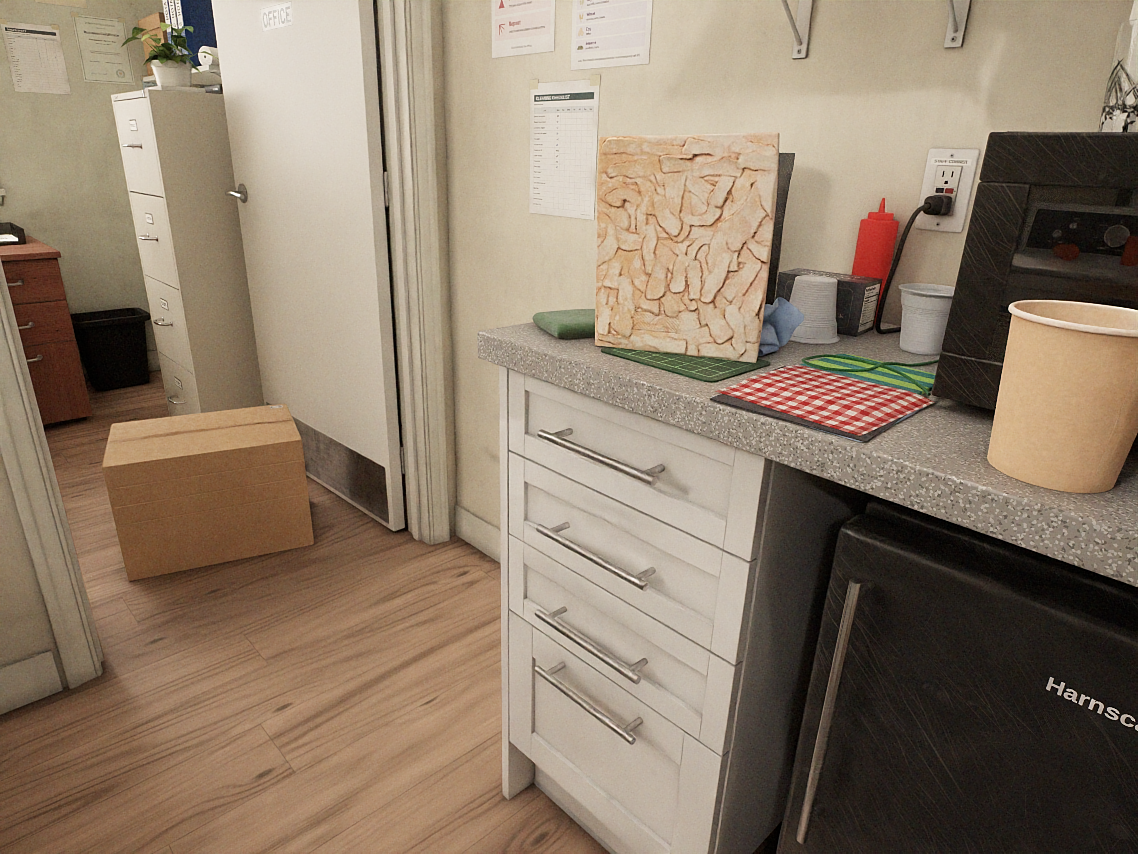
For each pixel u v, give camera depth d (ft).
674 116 4.443
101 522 7.578
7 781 4.467
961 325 2.305
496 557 7.079
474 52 5.628
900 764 2.379
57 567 4.975
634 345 3.033
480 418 6.767
